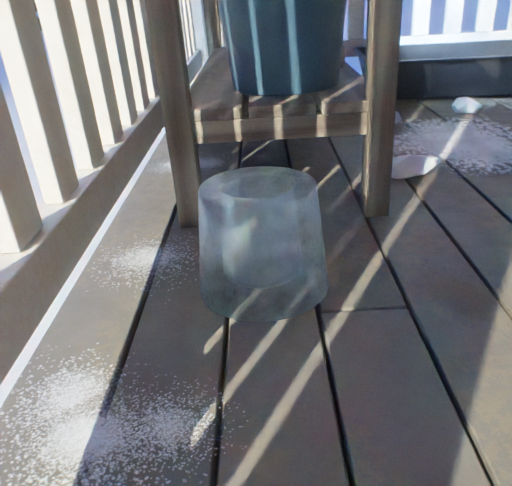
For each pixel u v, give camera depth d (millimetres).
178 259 833
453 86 1723
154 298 732
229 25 890
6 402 559
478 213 931
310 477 455
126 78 934
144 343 640
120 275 796
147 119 1036
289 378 570
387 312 672
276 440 494
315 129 863
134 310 707
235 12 861
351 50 2103
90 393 565
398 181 1096
